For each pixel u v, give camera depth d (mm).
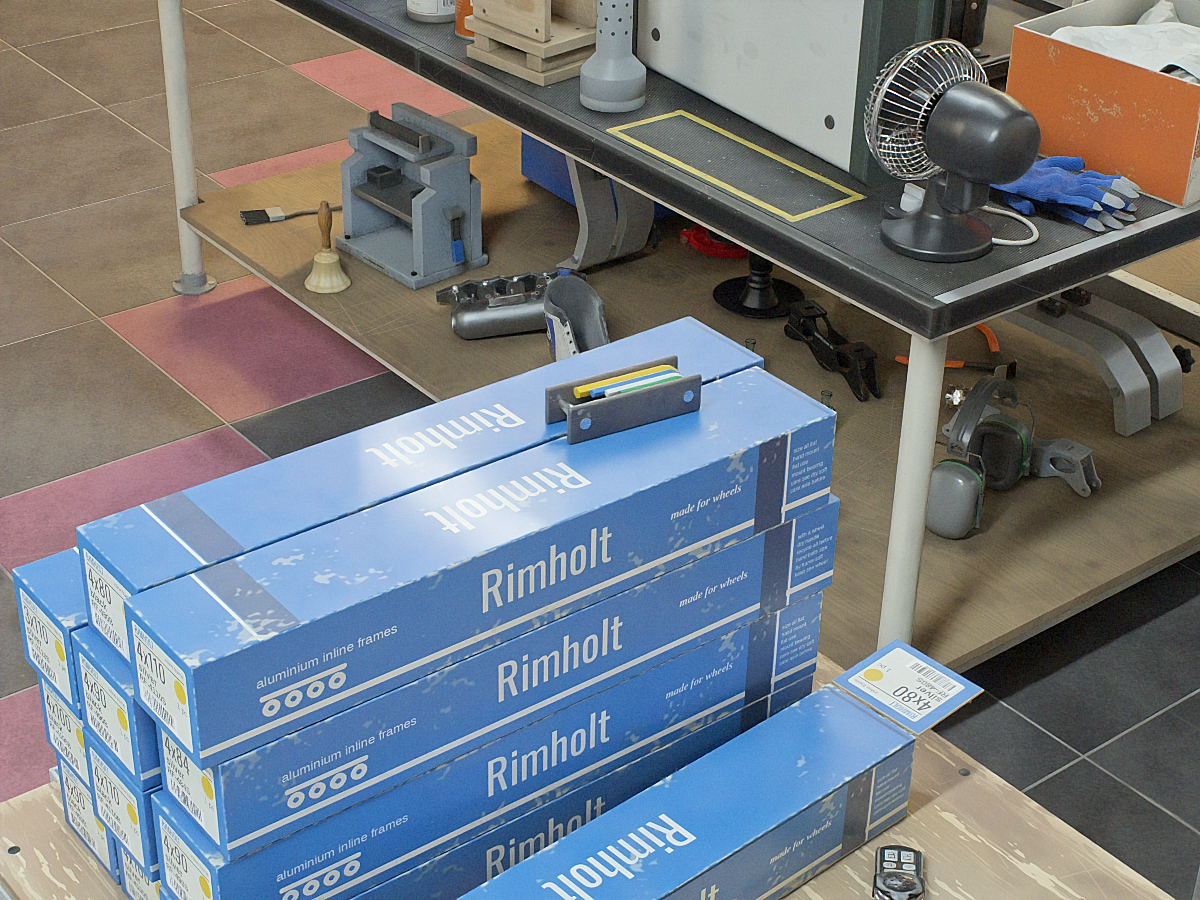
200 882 1255
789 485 1416
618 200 3612
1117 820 2707
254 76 5040
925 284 2307
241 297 3988
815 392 3330
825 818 1424
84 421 3559
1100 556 2927
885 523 2991
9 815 1487
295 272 3675
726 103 2735
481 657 1293
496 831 1375
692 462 1353
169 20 3734
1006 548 2940
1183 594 3169
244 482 1320
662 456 1359
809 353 3447
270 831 1240
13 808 1493
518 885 1326
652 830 1375
